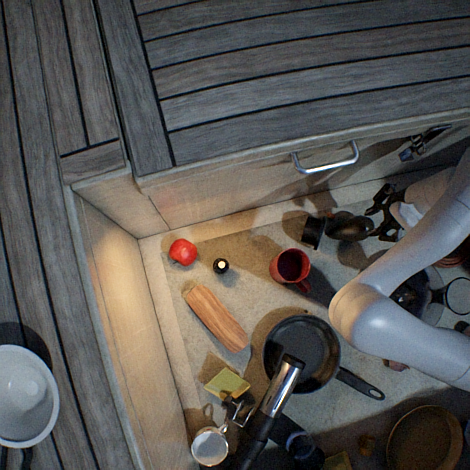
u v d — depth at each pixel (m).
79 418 0.416
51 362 0.419
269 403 0.747
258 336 0.838
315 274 0.846
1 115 0.433
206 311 0.798
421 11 0.444
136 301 0.662
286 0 0.443
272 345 0.834
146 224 0.728
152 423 0.527
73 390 0.419
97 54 0.437
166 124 0.433
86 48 0.437
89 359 0.419
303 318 0.821
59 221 0.426
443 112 0.445
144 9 0.441
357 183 0.857
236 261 0.846
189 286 0.842
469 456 0.828
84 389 0.417
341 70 0.438
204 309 0.798
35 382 0.415
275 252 0.847
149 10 0.441
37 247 0.426
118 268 0.589
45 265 0.424
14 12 0.440
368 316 0.436
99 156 0.431
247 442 0.751
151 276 0.844
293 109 0.435
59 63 0.436
